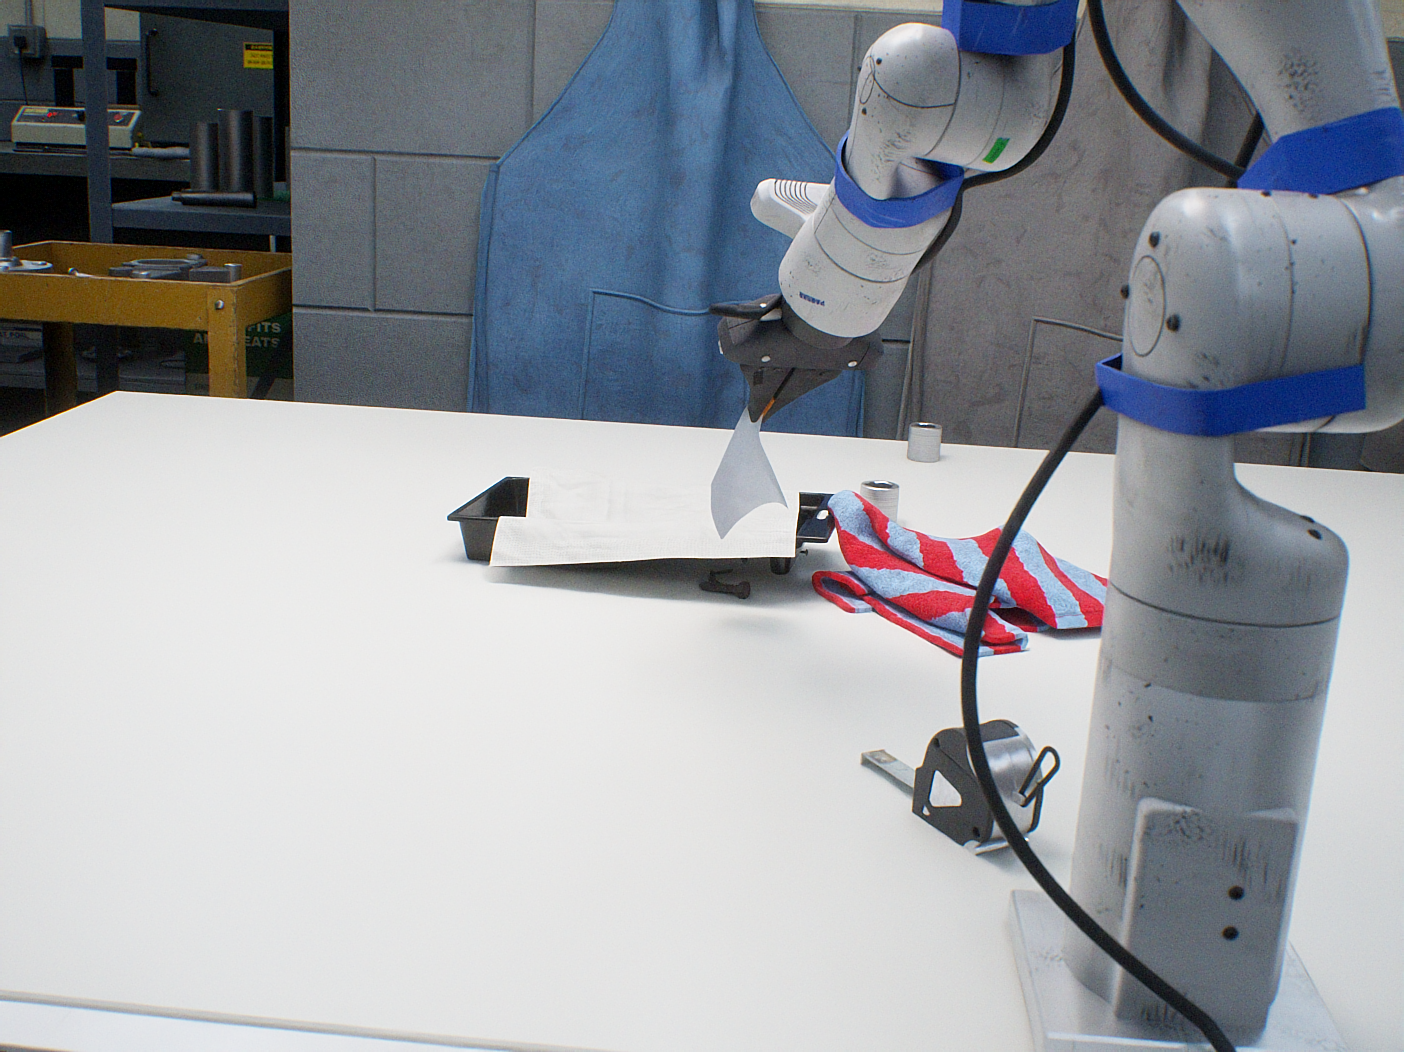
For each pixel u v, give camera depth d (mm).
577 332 2021
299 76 1988
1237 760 603
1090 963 653
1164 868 616
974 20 818
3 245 2070
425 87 1979
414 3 1953
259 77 4489
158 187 5221
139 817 803
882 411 2036
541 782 871
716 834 819
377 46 1971
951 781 822
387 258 2038
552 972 681
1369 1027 666
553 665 1051
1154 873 617
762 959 700
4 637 1049
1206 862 614
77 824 791
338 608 1144
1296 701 601
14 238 5307
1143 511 604
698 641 1113
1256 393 563
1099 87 1863
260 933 699
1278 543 583
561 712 972
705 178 1865
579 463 1637
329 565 1245
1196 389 569
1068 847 823
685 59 1850
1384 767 948
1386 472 1950
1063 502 1575
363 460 1602
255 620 1109
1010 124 839
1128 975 629
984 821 800
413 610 1148
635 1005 659
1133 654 617
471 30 1956
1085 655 1124
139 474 1501
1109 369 622
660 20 1869
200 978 661
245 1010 640
